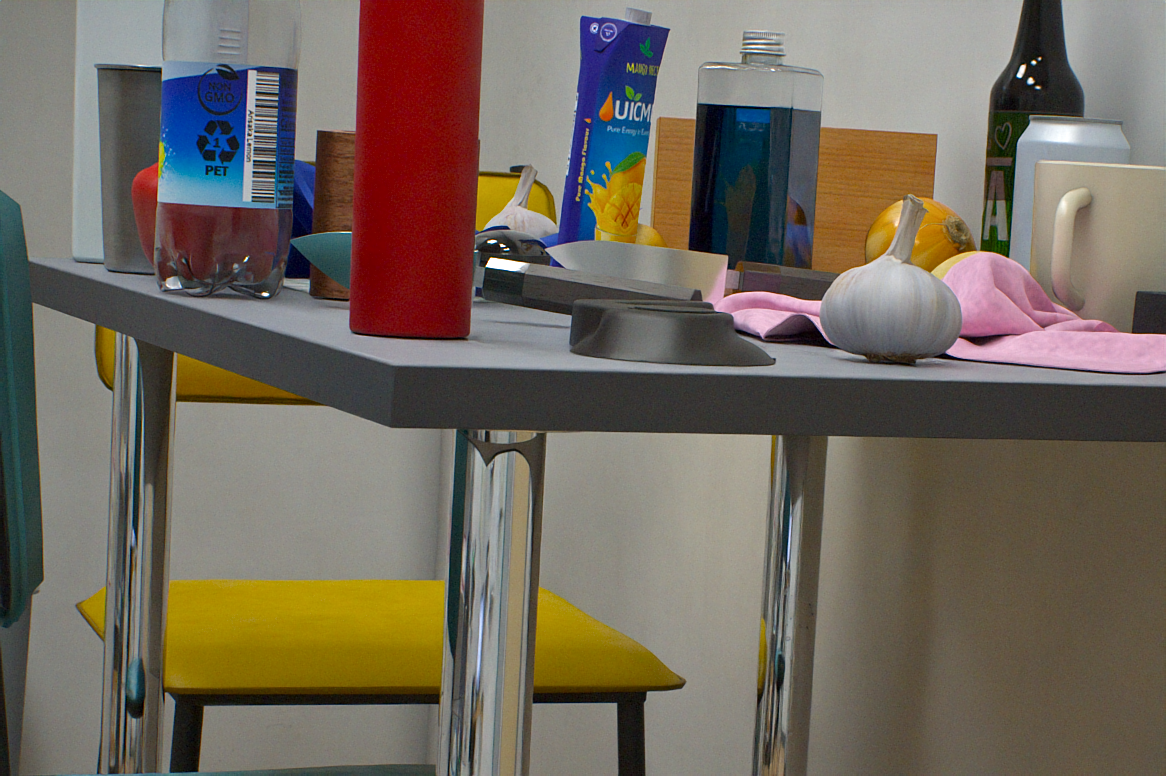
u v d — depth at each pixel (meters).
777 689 2.037
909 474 2.053
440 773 1.251
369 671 2.032
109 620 1.851
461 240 1.299
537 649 2.088
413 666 2.046
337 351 1.216
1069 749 1.852
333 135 1.560
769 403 1.214
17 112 2.777
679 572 2.424
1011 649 1.920
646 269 1.608
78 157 1.823
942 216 1.800
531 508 1.236
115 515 1.842
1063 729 1.859
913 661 2.045
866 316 1.300
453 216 1.294
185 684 1.983
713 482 2.362
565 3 2.674
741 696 2.309
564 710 2.664
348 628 2.109
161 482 1.842
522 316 1.525
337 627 2.109
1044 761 1.880
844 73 2.151
